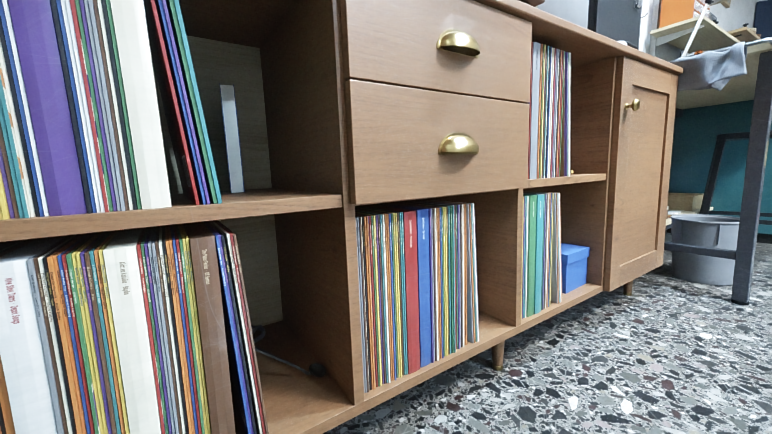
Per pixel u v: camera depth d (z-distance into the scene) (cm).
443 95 57.1
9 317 32.5
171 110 44.7
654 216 121.2
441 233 64.0
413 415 71.1
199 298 41.5
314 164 58.1
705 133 217.6
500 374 83.9
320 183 56.8
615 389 77.3
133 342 37.9
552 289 92.3
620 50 90.4
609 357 89.9
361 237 54.3
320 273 61.4
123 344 37.4
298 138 63.4
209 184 41.2
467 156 61.9
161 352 40.2
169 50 37.6
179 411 42.0
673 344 95.4
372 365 58.2
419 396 76.9
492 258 83.0
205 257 41.4
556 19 71.9
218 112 74.9
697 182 223.2
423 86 54.5
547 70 78.8
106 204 35.5
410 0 51.5
